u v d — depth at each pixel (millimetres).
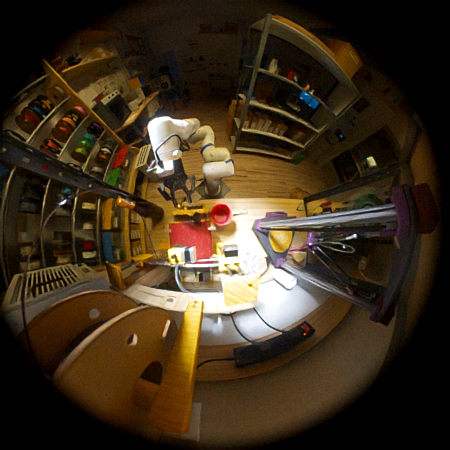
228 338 173
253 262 518
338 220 80
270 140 1128
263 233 478
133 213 1056
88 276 130
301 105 856
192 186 300
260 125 792
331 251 525
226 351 109
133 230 1042
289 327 130
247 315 281
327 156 1011
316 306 156
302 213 550
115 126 447
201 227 444
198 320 94
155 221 548
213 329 224
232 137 1308
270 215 480
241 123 767
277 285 450
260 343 98
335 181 1401
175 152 199
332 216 97
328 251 510
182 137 223
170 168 171
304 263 510
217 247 478
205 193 749
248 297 133
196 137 456
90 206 442
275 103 471
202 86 1230
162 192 282
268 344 86
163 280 394
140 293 143
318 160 1342
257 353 74
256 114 706
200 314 108
